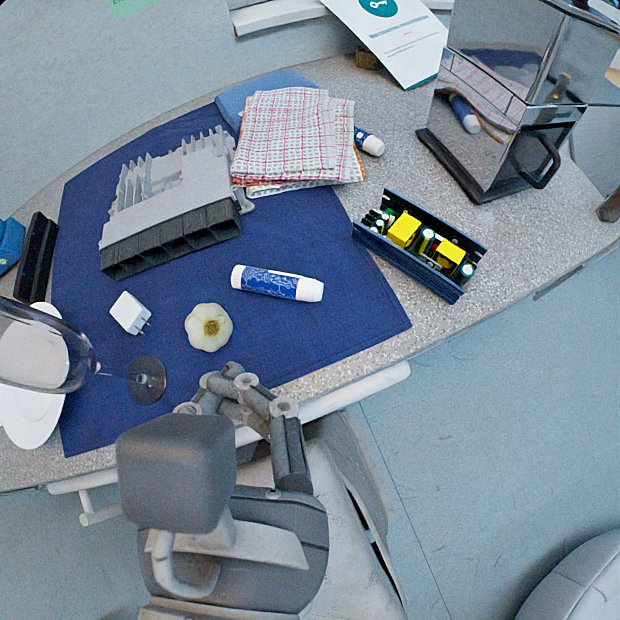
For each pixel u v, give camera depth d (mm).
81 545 599
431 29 402
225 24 367
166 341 313
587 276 1183
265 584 66
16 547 380
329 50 484
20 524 438
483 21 172
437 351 1158
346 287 314
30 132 353
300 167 333
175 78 429
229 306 320
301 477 108
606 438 913
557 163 242
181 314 319
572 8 89
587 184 338
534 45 144
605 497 814
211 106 461
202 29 360
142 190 350
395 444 1058
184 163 359
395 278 314
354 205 350
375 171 366
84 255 373
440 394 1101
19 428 261
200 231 339
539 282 295
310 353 295
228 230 344
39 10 176
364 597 259
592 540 639
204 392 157
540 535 830
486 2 152
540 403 1029
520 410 1034
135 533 864
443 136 340
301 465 115
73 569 509
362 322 300
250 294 322
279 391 286
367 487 642
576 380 1032
